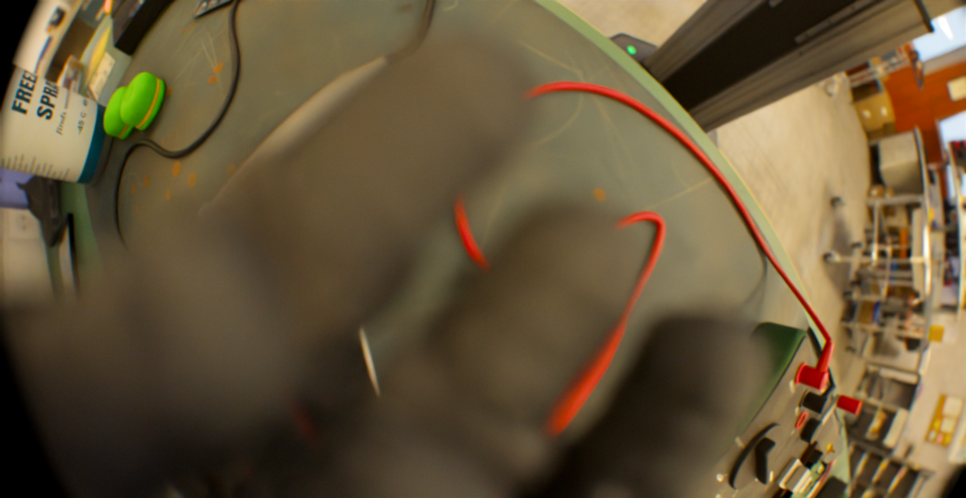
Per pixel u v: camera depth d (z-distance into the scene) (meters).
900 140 0.908
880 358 1.249
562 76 0.113
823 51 0.234
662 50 0.585
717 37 0.427
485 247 0.106
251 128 0.095
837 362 1.167
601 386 0.110
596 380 0.100
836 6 0.155
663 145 0.118
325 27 0.101
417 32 0.103
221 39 0.092
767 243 0.126
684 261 0.117
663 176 0.117
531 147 0.110
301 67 0.099
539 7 0.114
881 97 1.002
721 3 0.361
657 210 0.116
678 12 1.027
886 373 1.054
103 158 0.067
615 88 0.116
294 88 0.099
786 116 1.107
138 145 0.080
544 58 0.113
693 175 0.119
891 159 1.030
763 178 1.038
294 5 0.099
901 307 0.780
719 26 0.405
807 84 0.306
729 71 0.460
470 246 0.102
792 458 0.111
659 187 0.116
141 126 0.076
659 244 0.112
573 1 0.950
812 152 1.138
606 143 0.114
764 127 1.062
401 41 0.105
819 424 0.104
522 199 0.109
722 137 1.008
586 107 0.114
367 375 0.092
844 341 1.184
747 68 0.414
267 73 0.097
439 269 0.104
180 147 0.088
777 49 0.322
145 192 0.083
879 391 1.033
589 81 0.115
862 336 1.052
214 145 0.092
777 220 1.043
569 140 0.112
